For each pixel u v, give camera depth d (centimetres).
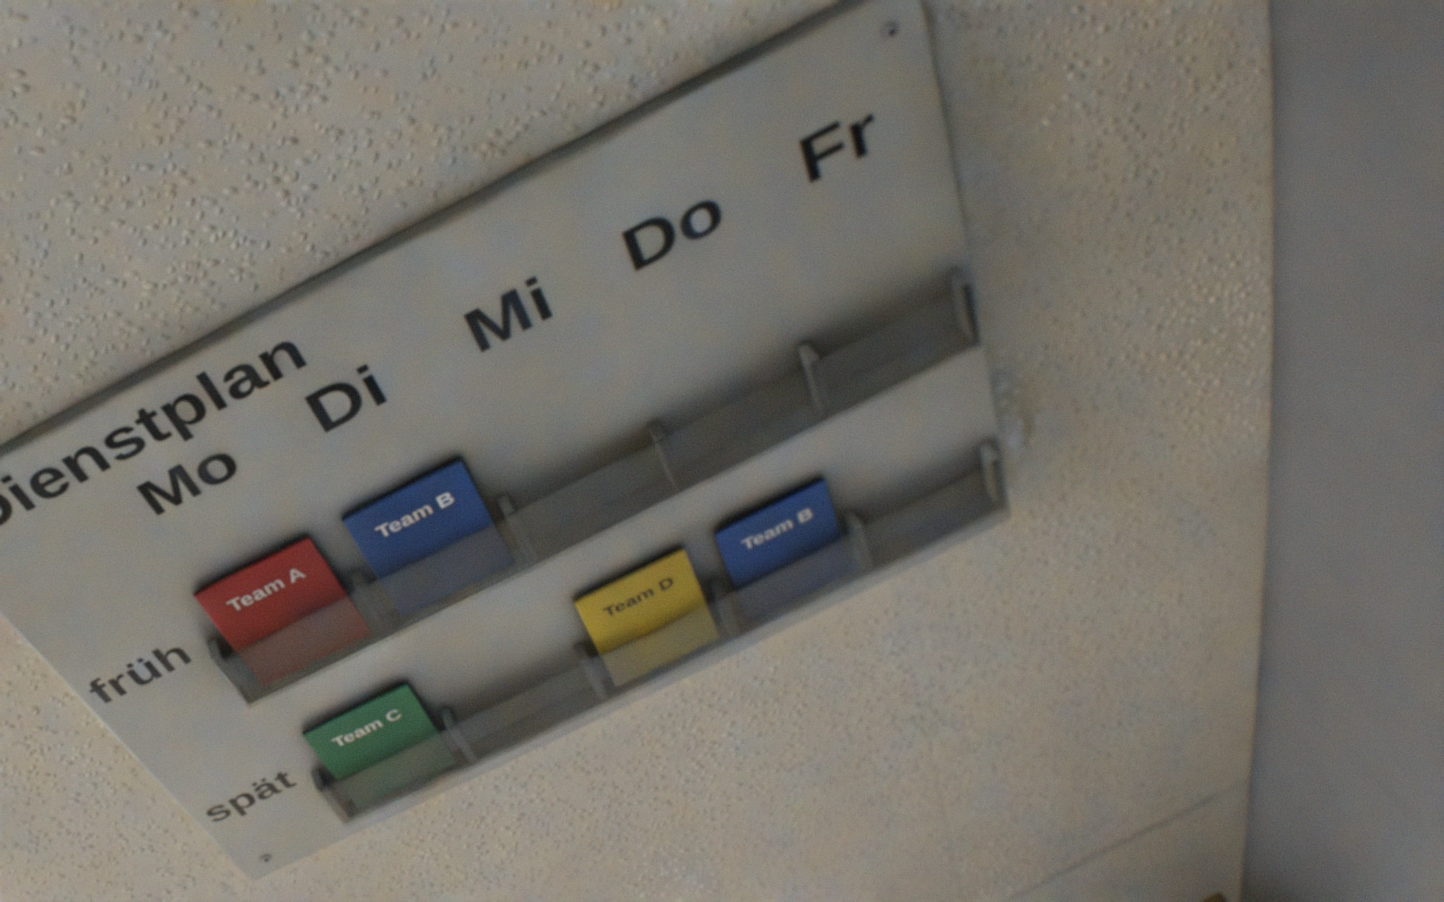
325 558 90.9
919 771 120.8
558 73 73.6
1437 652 90.6
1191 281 90.2
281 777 103.8
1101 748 124.3
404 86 72.8
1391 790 105.3
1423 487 84.2
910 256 83.4
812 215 80.4
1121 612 111.8
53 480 83.4
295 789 105.0
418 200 77.2
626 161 76.2
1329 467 94.6
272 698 98.4
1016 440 96.9
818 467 93.3
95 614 90.7
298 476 86.3
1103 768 126.5
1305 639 109.4
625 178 76.9
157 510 86.1
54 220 74.4
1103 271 88.4
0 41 67.8
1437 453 81.2
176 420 82.1
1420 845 104.0
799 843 124.4
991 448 94.2
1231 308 92.4
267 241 77.3
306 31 70.0
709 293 82.7
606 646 99.6
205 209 75.4
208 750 100.6
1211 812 136.2
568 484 90.5
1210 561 109.8
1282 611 111.3
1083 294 89.3
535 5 71.0
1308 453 96.6
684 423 88.9
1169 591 111.3
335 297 78.7
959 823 127.5
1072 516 103.1
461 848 115.5
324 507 88.2
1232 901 150.4
